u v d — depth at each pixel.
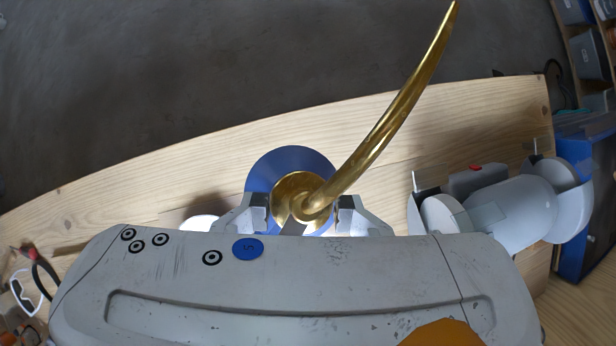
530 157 0.416
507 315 0.070
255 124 0.442
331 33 1.262
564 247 0.554
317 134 0.450
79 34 1.150
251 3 1.214
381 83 1.314
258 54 1.263
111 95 1.242
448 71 1.317
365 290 0.086
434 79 1.321
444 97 0.450
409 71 1.310
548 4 1.242
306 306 0.080
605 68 0.932
